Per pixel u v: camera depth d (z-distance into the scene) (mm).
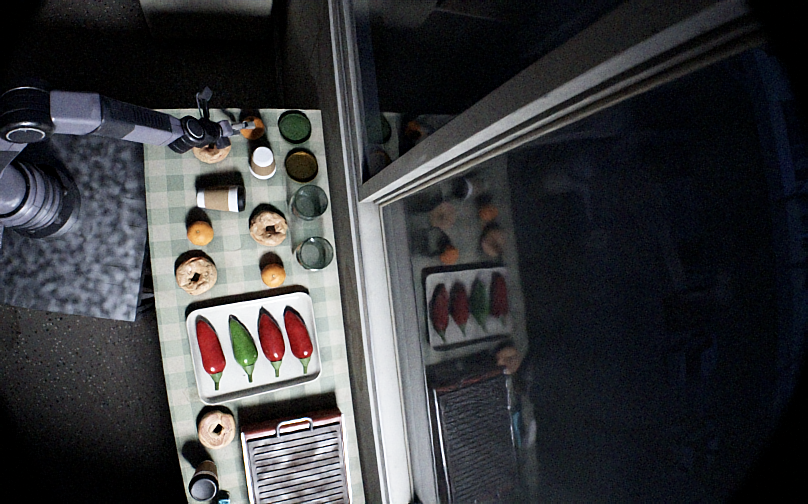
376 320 866
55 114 457
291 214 976
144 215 1011
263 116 966
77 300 931
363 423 959
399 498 857
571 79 291
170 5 1384
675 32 215
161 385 1552
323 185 1013
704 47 225
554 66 305
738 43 207
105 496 1411
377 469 881
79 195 942
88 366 1446
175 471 1539
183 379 854
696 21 200
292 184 983
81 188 951
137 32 1593
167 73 1639
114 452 1451
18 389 1316
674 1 204
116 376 1486
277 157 973
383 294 877
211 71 1714
